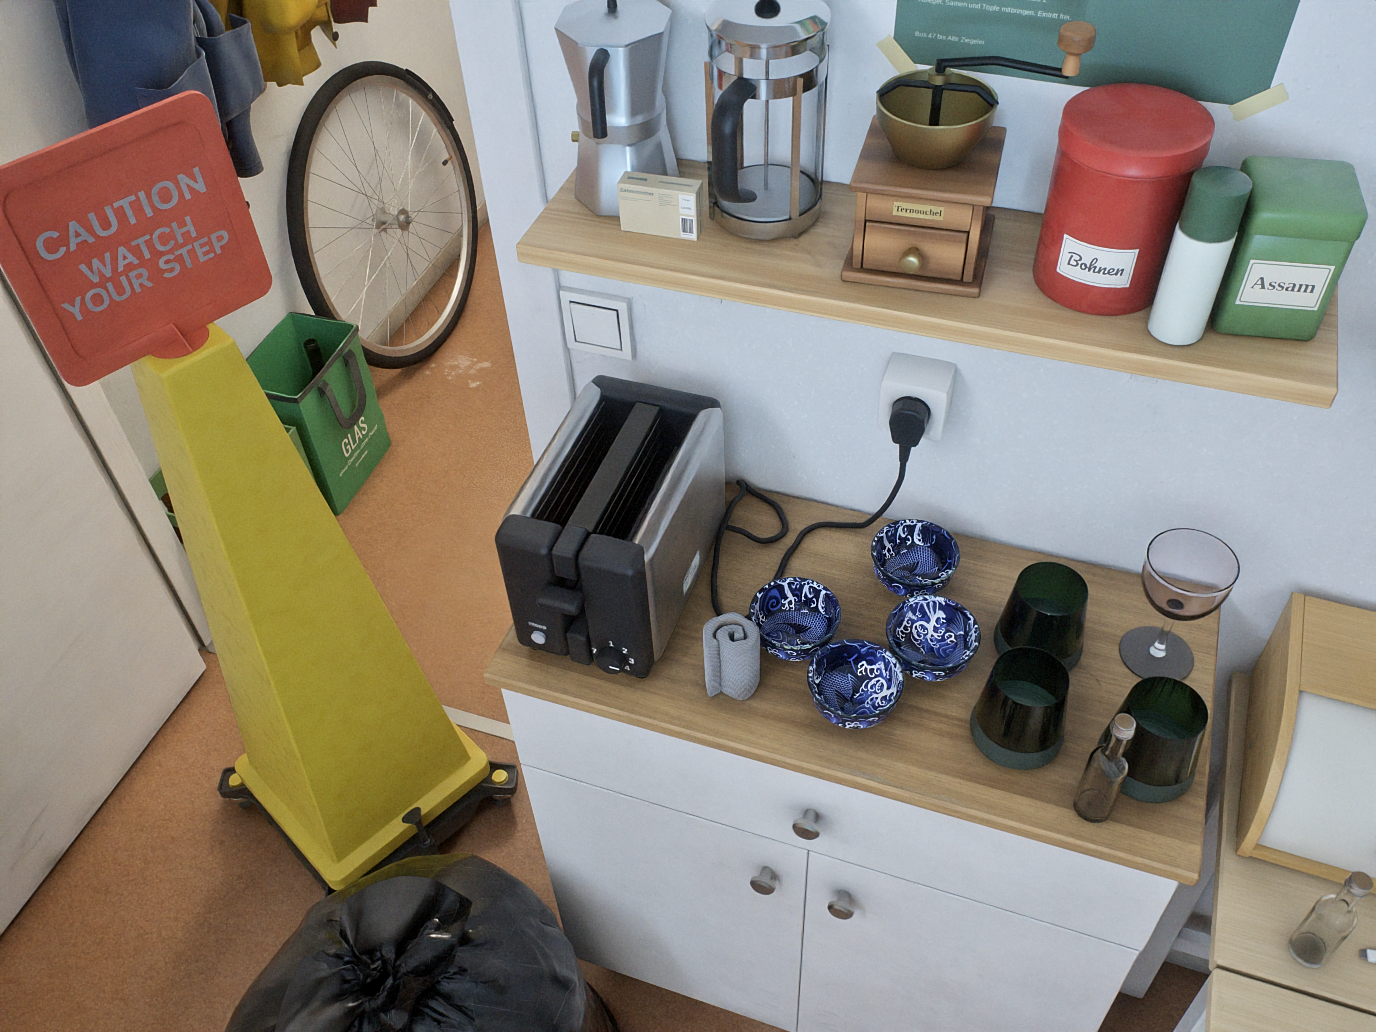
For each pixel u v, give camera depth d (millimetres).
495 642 2381
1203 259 891
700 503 1272
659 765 1312
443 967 1335
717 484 1323
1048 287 996
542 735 1355
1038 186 1072
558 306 1356
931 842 1232
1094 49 972
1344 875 1189
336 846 1879
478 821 2112
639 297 1320
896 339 1241
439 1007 1343
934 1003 1492
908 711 1227
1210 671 1246
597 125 1003
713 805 1333
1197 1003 1319
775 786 1260
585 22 1007
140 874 2070
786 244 1069
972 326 981
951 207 959
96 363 1321
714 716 1232
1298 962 1149
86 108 1905
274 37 2174
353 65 2643
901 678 1191
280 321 2564
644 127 1058
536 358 1423
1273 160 919
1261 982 1138
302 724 1715
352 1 2522
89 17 1821
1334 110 945
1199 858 1107
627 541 1150
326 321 2567
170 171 1273
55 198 1204
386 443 2763
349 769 1823
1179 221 896
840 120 1092
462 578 2498
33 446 1832
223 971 1948
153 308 1339
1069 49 885
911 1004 1516
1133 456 1243
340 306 2832
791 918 1463
